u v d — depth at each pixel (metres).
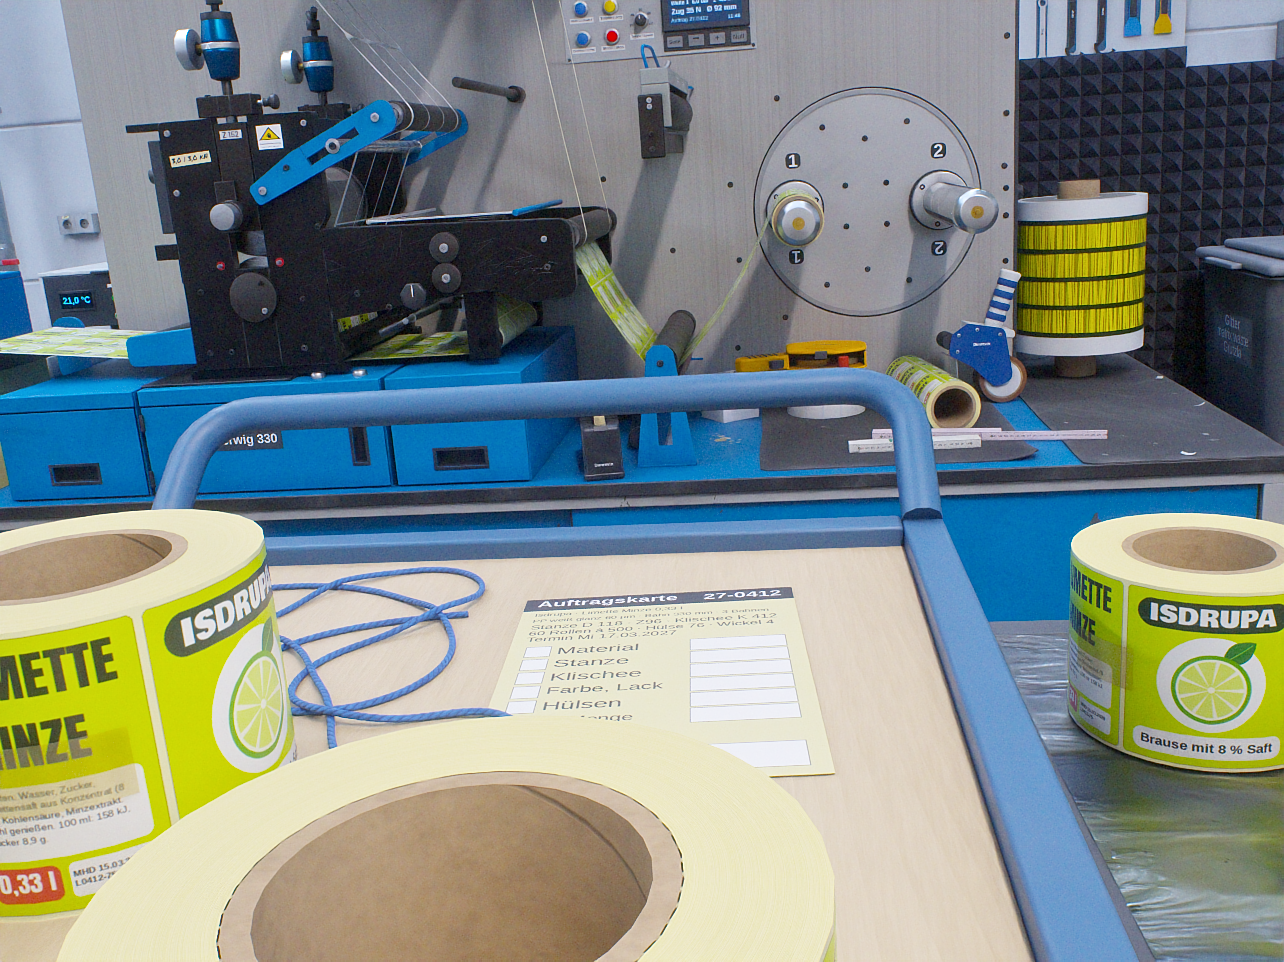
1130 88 2.992
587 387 0.821
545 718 0.300
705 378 0.813
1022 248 2.669
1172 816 0.624
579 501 2.150
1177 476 2.024
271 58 2.609
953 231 2.550
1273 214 3.024
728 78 2.518
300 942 0.250
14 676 0.390
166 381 2.272
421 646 0.627
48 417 2.249
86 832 0.408
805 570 0.699
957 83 2.473
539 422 2.271
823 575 0.689
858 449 2.211
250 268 2.193
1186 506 2.047
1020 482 2.055
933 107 2.490
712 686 0.553
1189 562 0.742
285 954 0.244
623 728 0.291
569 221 2.154
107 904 0.234
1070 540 2.084
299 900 0.249
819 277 2.605
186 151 2.146
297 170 2.121
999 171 2.508
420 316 2.233
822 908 0.217
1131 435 2.186
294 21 2.583
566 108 2.569
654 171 2.584
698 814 0.251
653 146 2.062
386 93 2.602
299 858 0.248
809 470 2.122
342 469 2.213
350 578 0.724
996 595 2.124
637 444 2.357
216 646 0.429
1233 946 0.523
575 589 0.695
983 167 2.510
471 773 0.275
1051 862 0.383
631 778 0.267
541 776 0.271
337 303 2.189
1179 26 4.364
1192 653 0.649
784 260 2.603
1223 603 0.636
